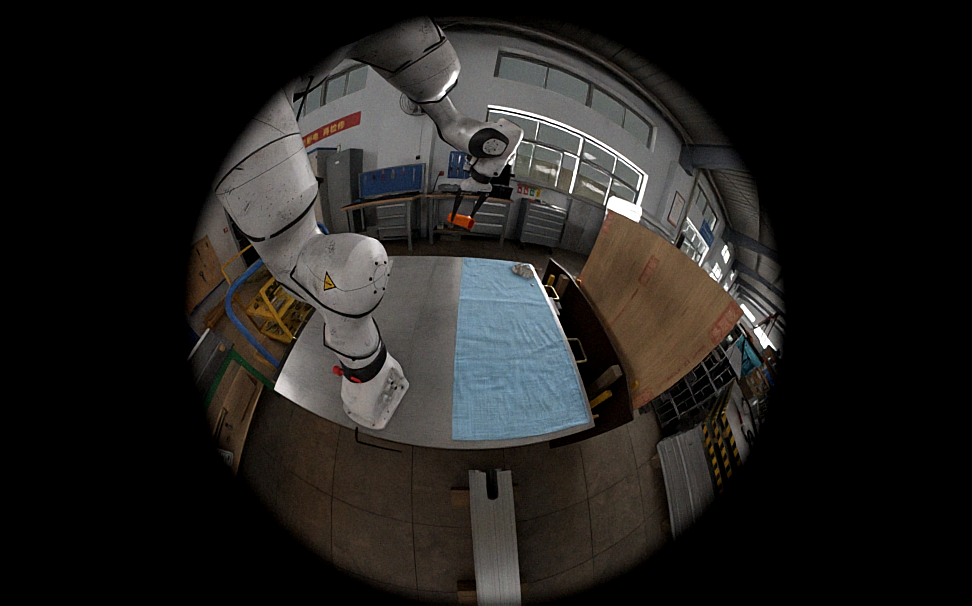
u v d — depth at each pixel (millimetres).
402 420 336
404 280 739
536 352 543
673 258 375
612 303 751
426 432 328
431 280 760
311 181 82
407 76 58
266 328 727
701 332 249
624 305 666
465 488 545
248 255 1156
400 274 771
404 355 474
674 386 711
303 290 140
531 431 355
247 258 1143
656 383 409
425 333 546
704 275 238
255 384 383
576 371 499
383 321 553
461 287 744
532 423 371
